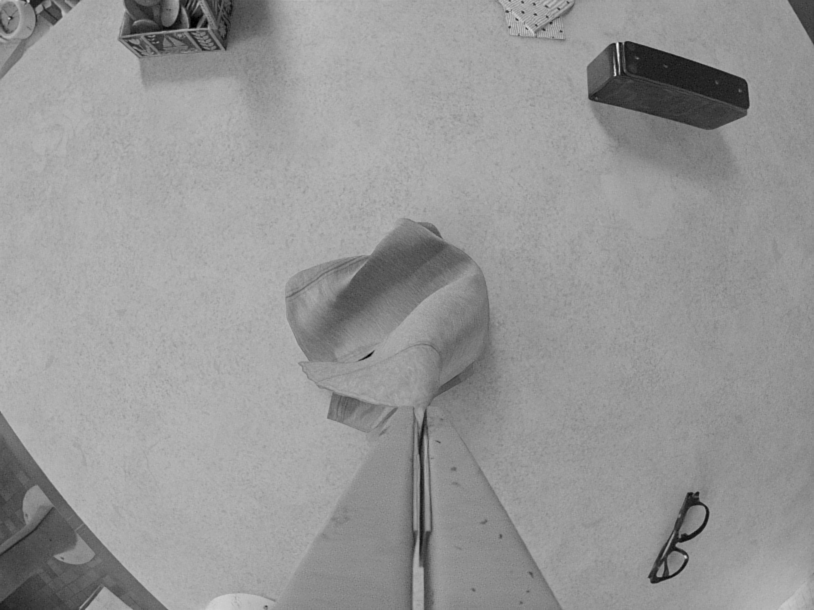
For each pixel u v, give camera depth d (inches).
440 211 15.63
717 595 18.87
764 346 17.33
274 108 14.81
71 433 15.35
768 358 17.43
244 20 14.31
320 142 15.08
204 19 12.73
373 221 15.50
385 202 15.46
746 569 18.87
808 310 17.42
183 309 15.28
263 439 15.97
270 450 16.03
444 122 15.32
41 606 47.33
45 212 14.38
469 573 2.83
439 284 15.42
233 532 16.27
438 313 10.03
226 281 15.31
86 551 45.81
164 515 15.99
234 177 14.96
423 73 15.07
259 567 16.51
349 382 7.03
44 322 14.82
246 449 15.96
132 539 16.00
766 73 16.03
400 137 15.27
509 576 2.80
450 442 4.35
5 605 46.89
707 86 12.86
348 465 16.30
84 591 47.55
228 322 15.46
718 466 17.77
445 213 15.65
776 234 16.83
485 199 15.70
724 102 13.00
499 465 16.74
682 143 16.04
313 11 14.49
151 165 14.64
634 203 16.13
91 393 15.27
